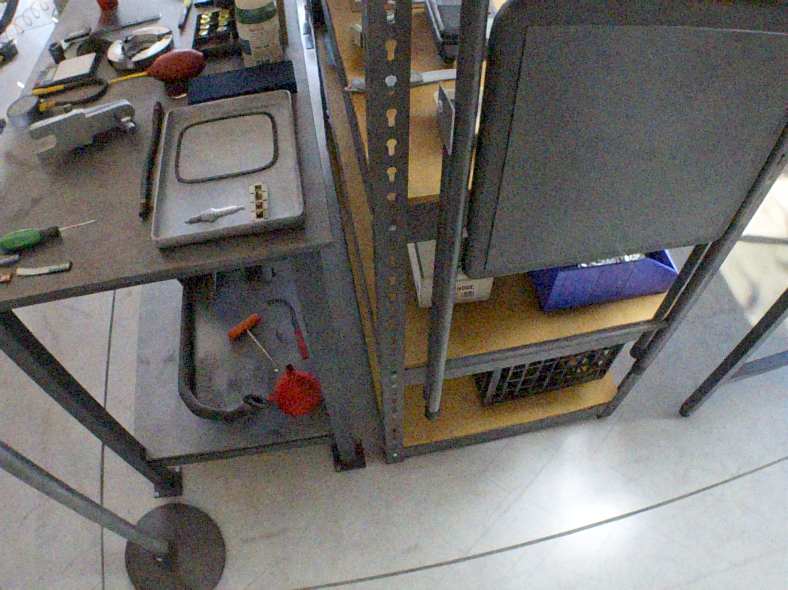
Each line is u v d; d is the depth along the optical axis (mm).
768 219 1874
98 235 675
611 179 565
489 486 1340
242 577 1203
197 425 1212
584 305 1041
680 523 1269
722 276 1715
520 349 867
